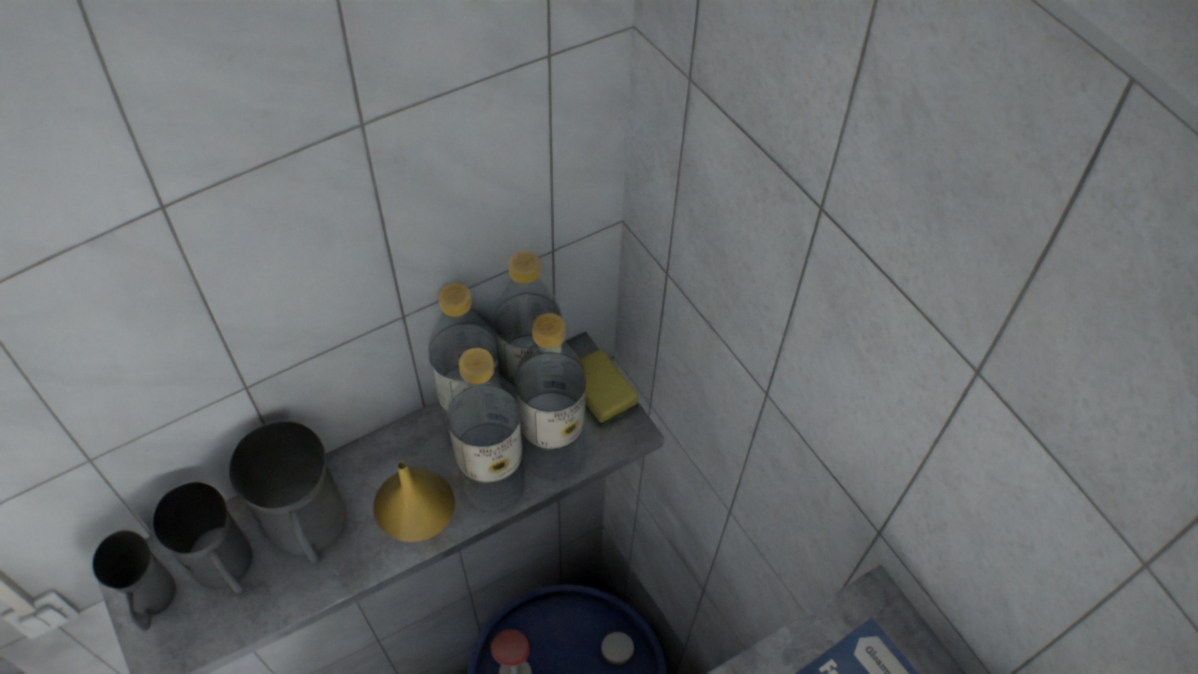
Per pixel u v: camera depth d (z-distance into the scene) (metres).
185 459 1.110
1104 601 0.688
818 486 1.056
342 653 1.766
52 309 0.843
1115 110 0.511
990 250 0.663
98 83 0.708
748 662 0.937
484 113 0.967
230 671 1.583
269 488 1.194
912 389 0.822
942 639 0.941
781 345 1.000
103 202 0.793
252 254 0.938
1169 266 0.521
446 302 1.054
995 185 0.631
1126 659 0.685
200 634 1.105
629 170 1.145
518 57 0.935
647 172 1.105
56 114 0.705
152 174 0.803
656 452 1.484
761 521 1.237
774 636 0.953
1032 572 0.763
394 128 0.919
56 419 0.945
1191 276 0.508
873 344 0.849
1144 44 0.472
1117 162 0.527
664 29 0.933
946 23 0.605
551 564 1.970
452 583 1.782
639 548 1.793
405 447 1.263
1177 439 0.564
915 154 0.693
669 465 1.457
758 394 1.095
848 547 1.050
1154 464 0.591
